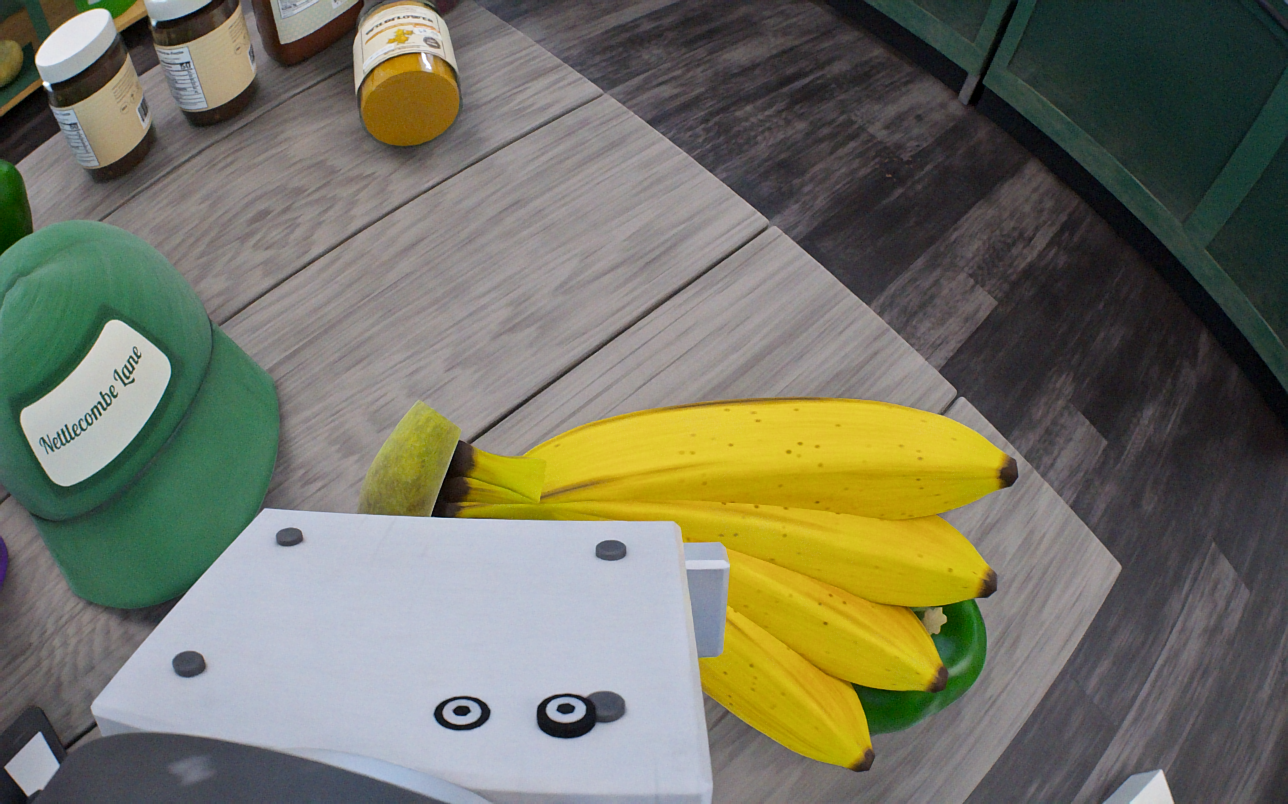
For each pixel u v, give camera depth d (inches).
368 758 3.48
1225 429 51.75
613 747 3.85
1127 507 47.74
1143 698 40.48
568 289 17.88
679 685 4.38
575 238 18.62
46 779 11.06
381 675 4.41
